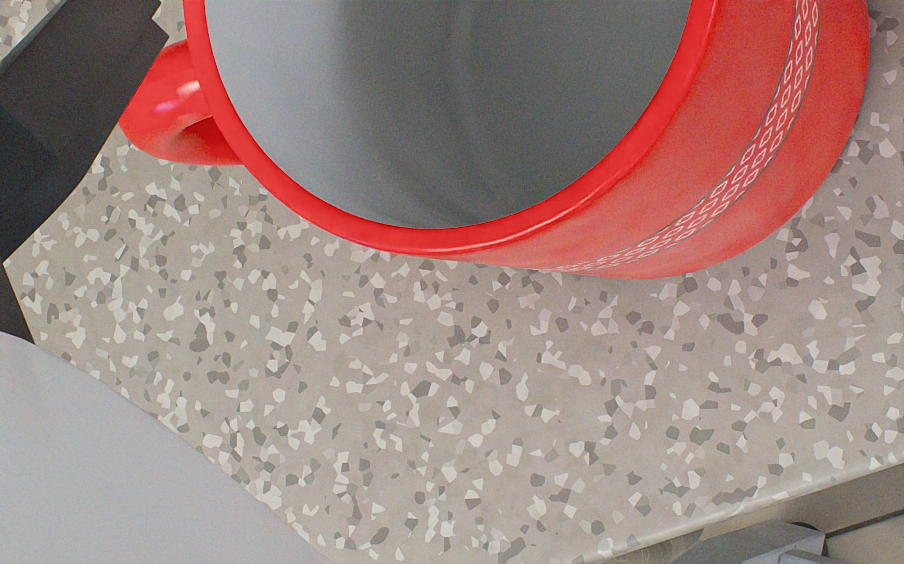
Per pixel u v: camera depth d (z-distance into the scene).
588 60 0.359
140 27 0.133
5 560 0.065
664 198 0.283
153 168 0.399
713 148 0.281
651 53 0.355
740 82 0.276
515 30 0.365
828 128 0.327
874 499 1.246
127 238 0.401
